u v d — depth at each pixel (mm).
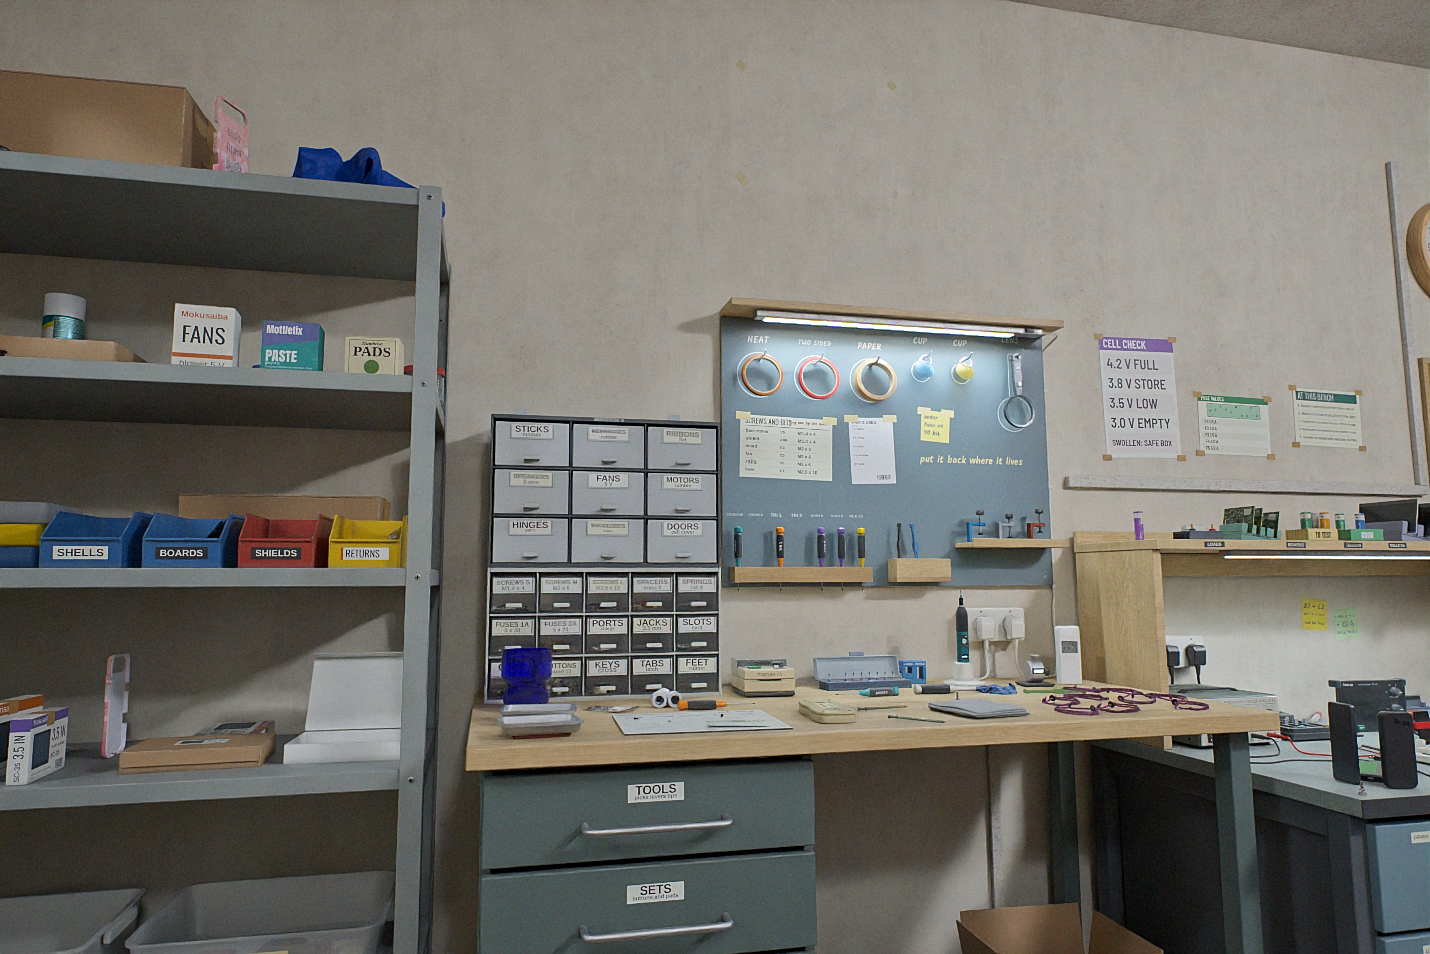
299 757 1392
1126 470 2171
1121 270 2231
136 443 1679
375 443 1778
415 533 1381
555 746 1216
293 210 1459
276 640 1698
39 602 1615
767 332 1976
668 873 1261
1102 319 2202
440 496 1773
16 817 1571
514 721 1314
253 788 1294
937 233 2123
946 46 2185
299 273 1780
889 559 1973
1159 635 1825
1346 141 2447
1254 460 2261
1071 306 2186
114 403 1482
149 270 1717
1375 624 2291
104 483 1660
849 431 1995
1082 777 2054
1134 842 1920
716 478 1776
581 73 1962
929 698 1674
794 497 1949
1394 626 2304
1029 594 2074
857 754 1936
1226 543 1869
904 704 1595
